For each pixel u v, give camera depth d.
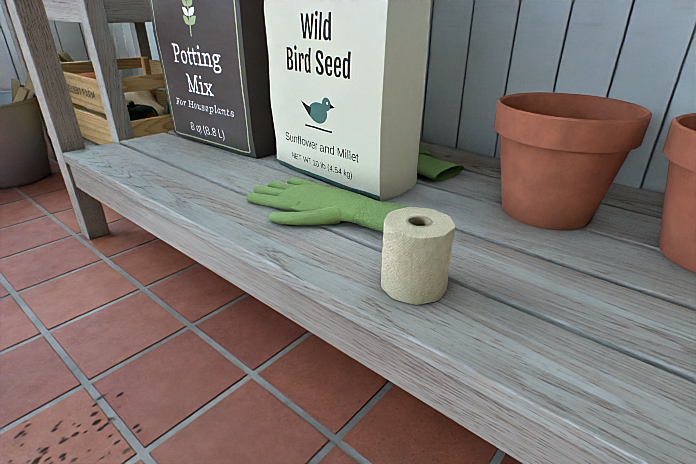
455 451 0.500
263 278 0.522
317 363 0.622
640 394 0.326
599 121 0.468
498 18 0.793
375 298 0.430
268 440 0.511
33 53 0.767
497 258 0.501
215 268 0.598
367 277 0.464
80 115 1.233
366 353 0.440
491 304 0.423
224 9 0.715
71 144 0.857
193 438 0.512
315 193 0.618
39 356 0.630
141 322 0.699
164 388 0.579
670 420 0.305
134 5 0.980
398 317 0.404
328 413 0.545
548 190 0.534
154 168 0.769
